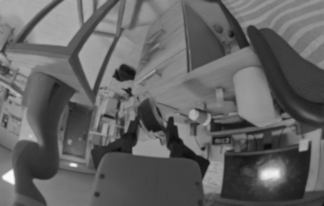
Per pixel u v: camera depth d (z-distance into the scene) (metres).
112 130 2.710
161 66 0.481
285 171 0.248
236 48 0.828
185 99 0.419
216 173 0.668
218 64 0.233
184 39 0.411
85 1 0.558
